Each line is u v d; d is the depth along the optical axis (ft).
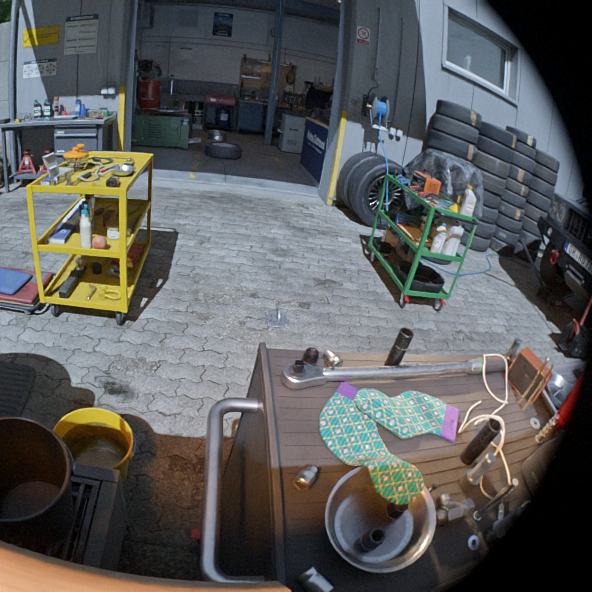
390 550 0.896
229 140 25.397
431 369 1.693
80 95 12.591
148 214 8.281
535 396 1.385
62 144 12.123
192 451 4.571
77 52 11.664
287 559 0.960
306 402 1.630
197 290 8.004
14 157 13.778
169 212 11.876
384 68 10.836
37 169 14.236
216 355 6.274
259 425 1.692
